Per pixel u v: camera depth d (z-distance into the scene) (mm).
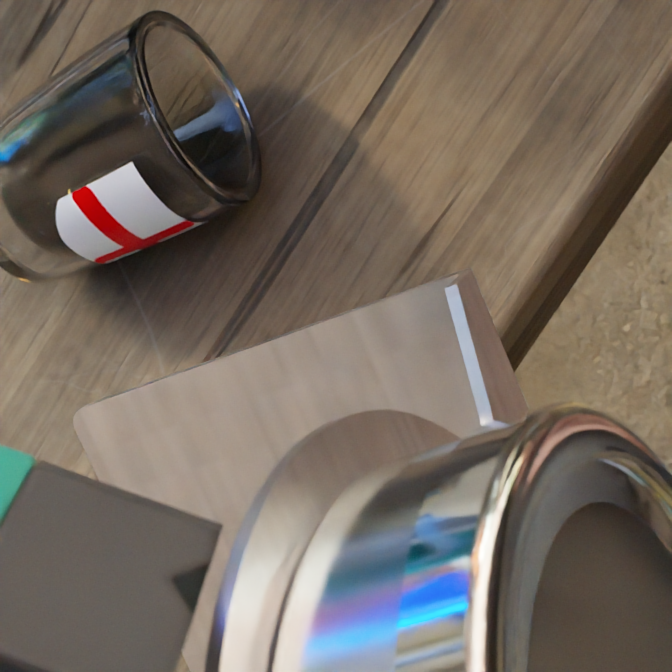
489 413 103
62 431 415
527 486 73
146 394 121
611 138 363
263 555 73
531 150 370
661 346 1344
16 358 422
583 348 1369
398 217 382
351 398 114
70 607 66
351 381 114
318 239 390
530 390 1385
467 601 66
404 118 383
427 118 380
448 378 111
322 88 391
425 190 380
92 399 412
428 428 93
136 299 409
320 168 390
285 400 116
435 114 380
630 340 1354
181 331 403
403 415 91
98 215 369
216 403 119
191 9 405
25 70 423
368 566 72
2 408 423
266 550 74
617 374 1357
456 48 378
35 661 62
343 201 388
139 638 66
